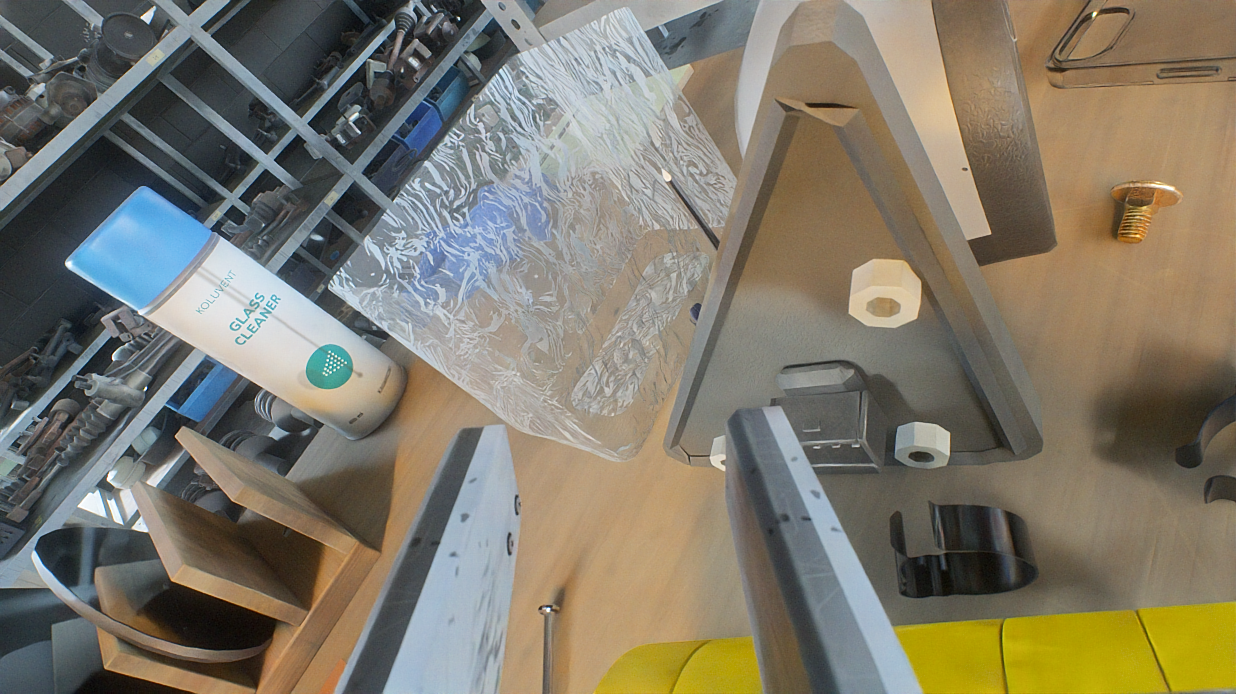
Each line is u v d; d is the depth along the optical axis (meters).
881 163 0.123
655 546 0.262
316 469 0.485
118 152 3.500
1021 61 0.305
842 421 0.177
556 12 0.592
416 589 0.071
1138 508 0.176
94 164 3.436
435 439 0.411
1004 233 0.199
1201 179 0.220
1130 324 0.206
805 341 0.179
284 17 3.988
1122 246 0.222
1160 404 0.188
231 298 0.392
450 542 0.079
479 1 2.709
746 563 0.093
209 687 0.315
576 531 0.292
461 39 2.432
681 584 0.245
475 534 0.084
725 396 0.217
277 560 0.400
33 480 1.904
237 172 3.478
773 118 0.121
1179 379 0.188
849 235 0.143
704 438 0.248
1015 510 0.193
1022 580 0.177
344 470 0.458
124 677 0.328
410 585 0.072
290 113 2.057
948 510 0.172
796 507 0.080
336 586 0.354
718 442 0.242
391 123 2.280
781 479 0.086
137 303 0.376
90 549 0.374
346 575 0.357
